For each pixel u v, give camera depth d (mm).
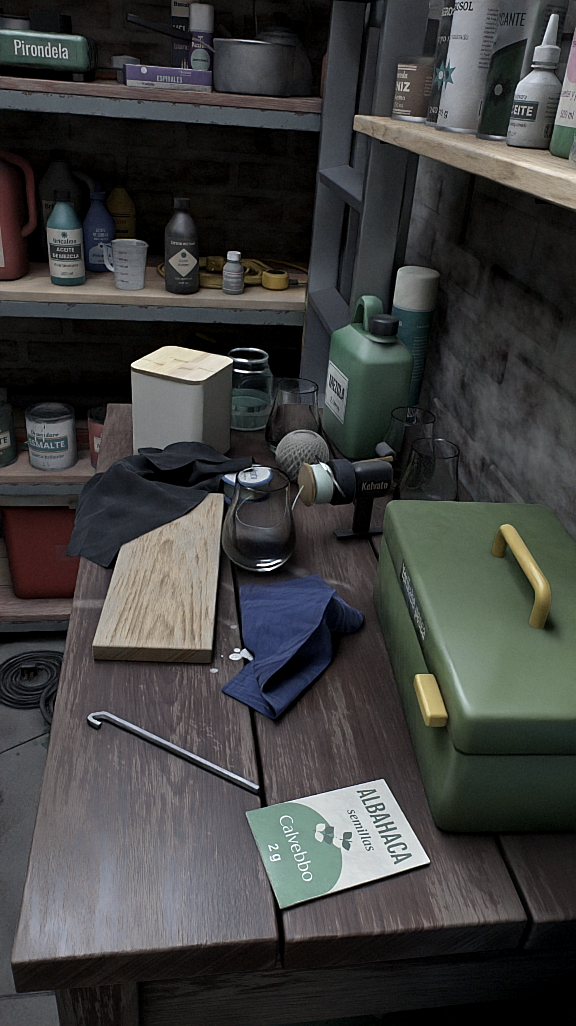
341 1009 604
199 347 2079
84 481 1779
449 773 545
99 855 536
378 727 662
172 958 488
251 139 1837
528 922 528
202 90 1447
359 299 1099
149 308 1597
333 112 1435
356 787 601
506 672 551
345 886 526
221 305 1617
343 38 1377
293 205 1927
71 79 1535
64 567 1960
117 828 556
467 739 521
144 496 926
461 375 1116
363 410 1074
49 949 477
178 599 768
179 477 997
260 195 1909
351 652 745
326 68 1403
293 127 1463
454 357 1148
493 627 596
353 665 729
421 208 1301
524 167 558
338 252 1566
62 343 2022
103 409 1799
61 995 513
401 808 590
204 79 1438
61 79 1474
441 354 1190
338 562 881
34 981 480
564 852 567
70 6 1658
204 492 955
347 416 1092
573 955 611
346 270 1559
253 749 630
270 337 2096
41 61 1370
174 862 535
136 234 1911
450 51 826
